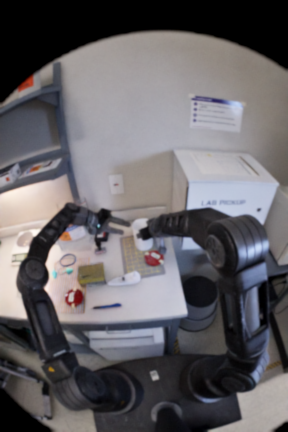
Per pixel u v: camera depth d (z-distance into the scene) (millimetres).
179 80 602
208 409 420
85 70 495
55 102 520
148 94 644
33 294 381
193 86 628
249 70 538
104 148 808
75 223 709
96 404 294
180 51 482
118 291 810
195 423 386
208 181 674
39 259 448
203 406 429
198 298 1383
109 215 763
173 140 828
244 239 281
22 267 391
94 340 1029
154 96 655
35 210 973
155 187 1009
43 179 592
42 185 872
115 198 1023
